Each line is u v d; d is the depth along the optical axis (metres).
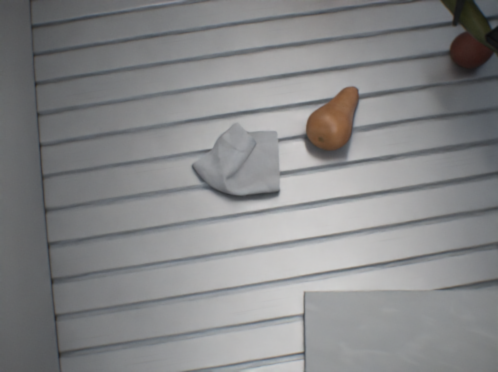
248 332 1.267
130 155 1.376
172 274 1.301
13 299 1.018
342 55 1.446
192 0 1.491
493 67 1.438
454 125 1.396
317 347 1.246
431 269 1.304
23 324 1.050
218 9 1.480
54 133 1.391
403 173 1.364
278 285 1.307
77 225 1.331
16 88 1.250
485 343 1.247
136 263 1.308
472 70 1.436
